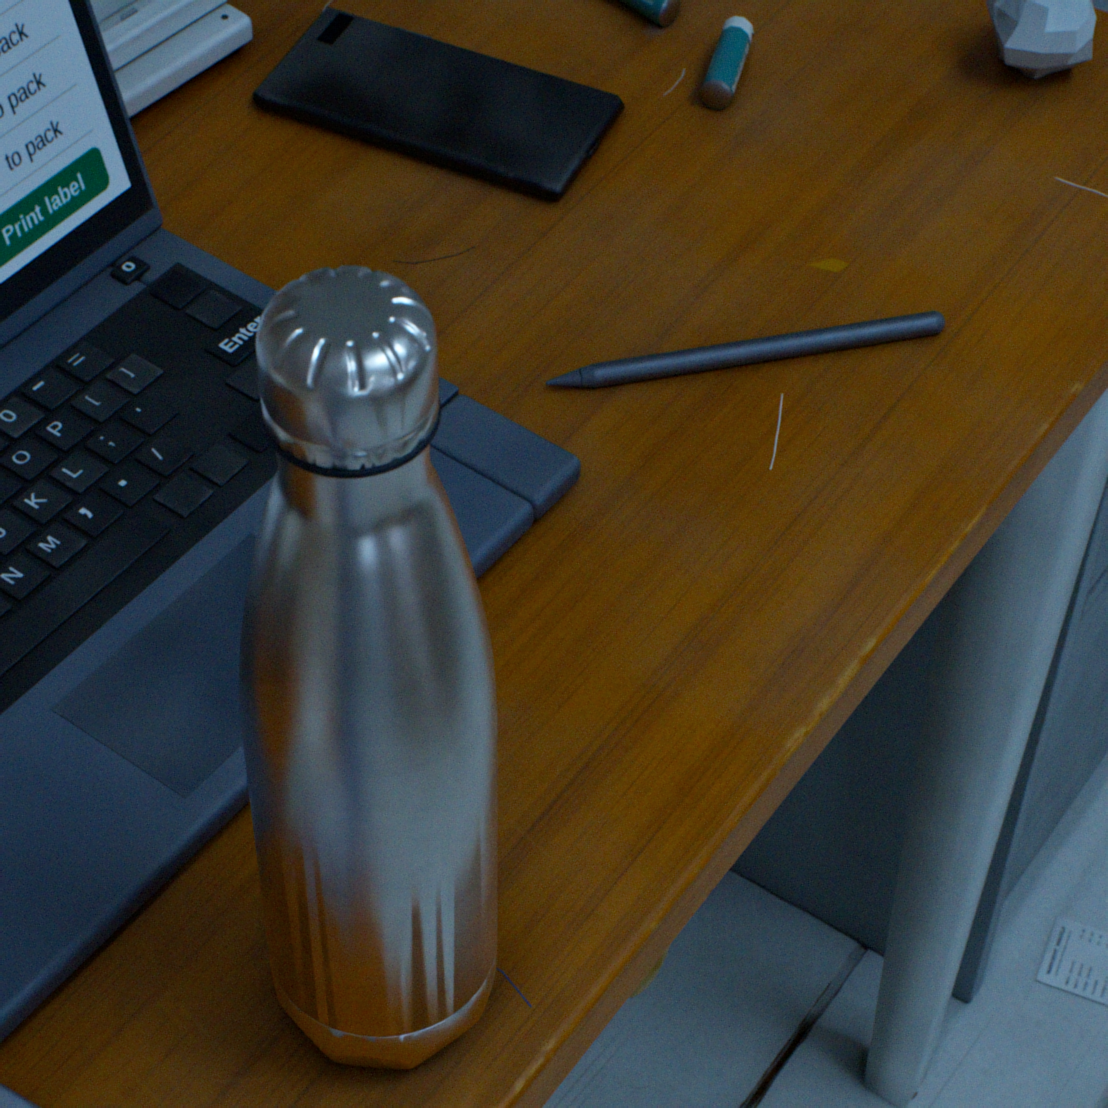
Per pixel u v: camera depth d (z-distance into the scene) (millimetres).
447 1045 744
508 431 891
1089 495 1195
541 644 847
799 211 996
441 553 591
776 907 1711
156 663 817
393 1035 709
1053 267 976
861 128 1031
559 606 858
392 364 541
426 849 648
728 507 890
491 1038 746
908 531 884
